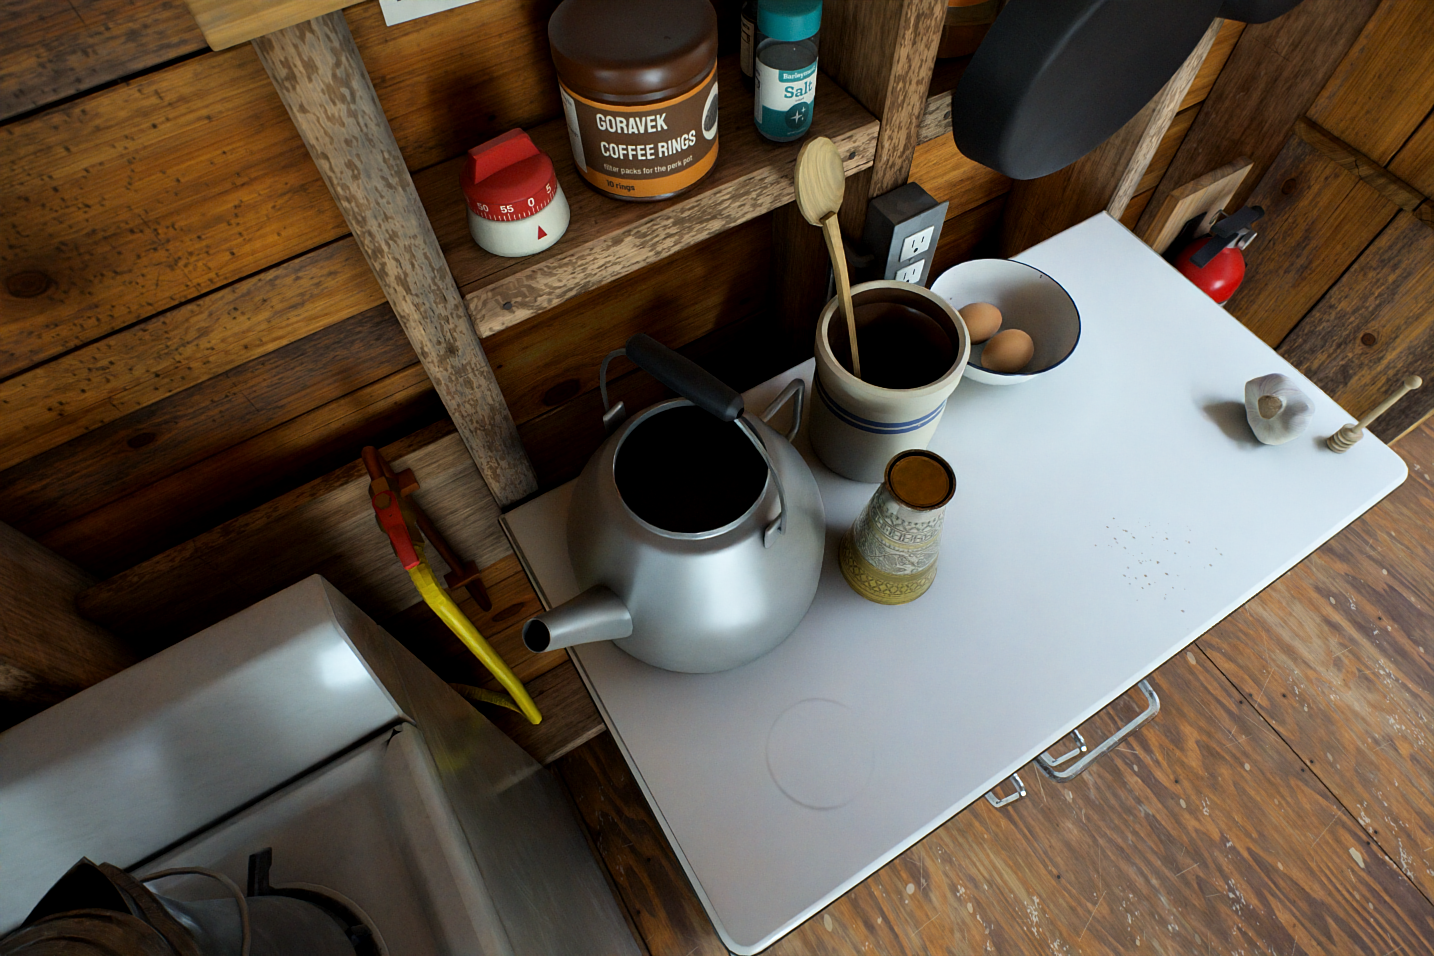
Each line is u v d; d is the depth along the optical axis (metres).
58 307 0.539
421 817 0.603
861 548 0.663
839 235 0.618
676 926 1.358
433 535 0.849
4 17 0.408
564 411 0.942
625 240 0.577
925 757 0.632
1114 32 0.590
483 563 0.974
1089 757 0.729
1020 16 0.574
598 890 1.216
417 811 0.605
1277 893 1.356
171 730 0.569
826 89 0.647
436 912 0.571
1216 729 1.501
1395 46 0.925
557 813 1.229
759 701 0.657
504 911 0.626
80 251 0.519
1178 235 1.089
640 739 0.644
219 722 0.582
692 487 0.756
